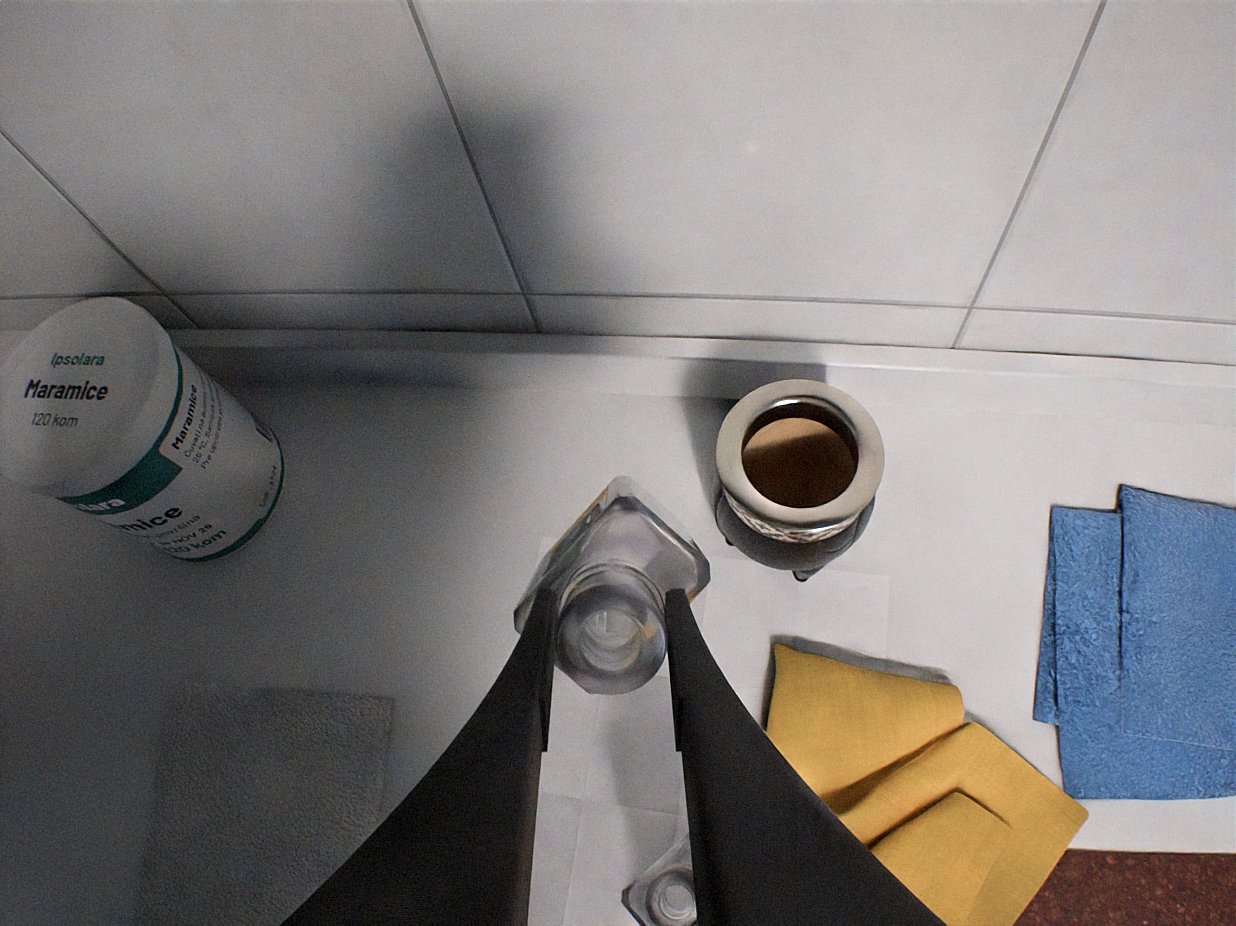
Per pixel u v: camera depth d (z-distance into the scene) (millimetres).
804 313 453
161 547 493
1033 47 273
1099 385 448
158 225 437
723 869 117
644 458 515
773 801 129
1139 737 404
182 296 509
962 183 343
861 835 405
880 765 421
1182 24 252
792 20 280
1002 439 488
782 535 387
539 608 186
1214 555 432
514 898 114
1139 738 404
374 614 498
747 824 125
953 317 438
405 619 494
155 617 517
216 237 444
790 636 460
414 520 519
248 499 502
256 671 493
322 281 477
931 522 475
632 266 432
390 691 478
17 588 540
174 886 438
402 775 458
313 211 414
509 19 293
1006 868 395
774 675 452
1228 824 388
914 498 482
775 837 122
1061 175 329
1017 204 350
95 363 413
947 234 376
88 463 388
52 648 518
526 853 129
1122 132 302
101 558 540
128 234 447
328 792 450
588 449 522
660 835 428
